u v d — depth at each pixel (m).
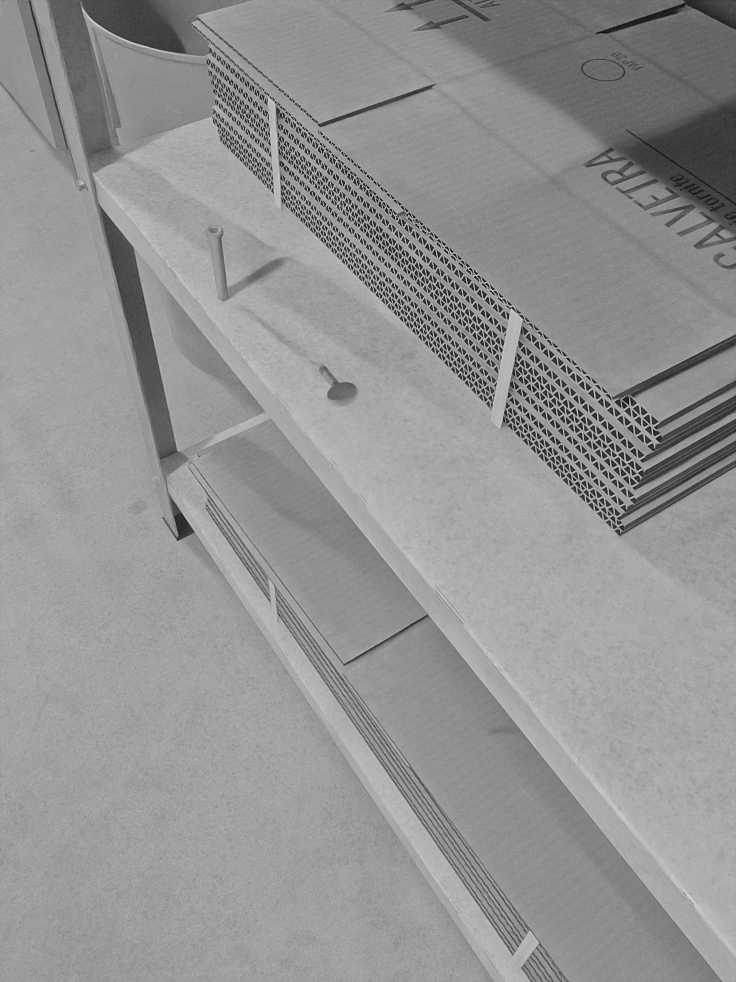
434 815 0.769
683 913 0.426
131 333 0.941
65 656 1.062
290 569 0.842
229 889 0.907
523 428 0.575
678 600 0.514
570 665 0.488
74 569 1.136
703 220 0.543
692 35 0.690
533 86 0.637
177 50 1.231
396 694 0.764
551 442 0.553
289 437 0.618
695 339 0.479
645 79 0.645
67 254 1.521
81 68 0.730
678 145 0.593
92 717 1.016
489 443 0.585
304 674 0.921
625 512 0.518
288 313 0.659
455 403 0.606
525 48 0.671
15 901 0.896
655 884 0.438
